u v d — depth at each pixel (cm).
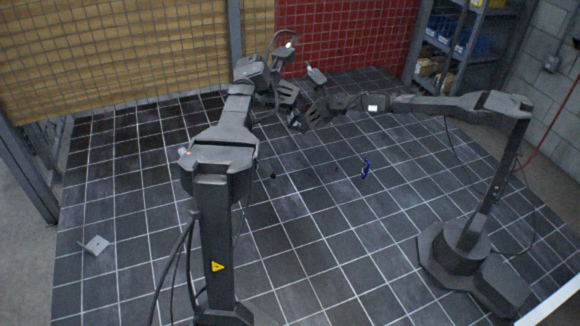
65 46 120.1
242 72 61.8
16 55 113.6
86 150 106.0
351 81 146.9
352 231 85.9
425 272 77.1
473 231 67.2
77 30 115.6
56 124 219.9
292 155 107.6
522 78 230.5
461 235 74.6
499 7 212.2
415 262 79.2
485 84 262.7
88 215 86.0
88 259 76.0
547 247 82.4
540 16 202.8
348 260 79.4
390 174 102.5
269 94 76.8
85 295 69.1
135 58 132.7
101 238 80.6
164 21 130.4
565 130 207.3
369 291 73.4
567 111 202.7
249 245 81.7
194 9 132.0
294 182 98.5
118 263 75.9
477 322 67.5
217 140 47.4
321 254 80.4
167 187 95.1
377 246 82.6
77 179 95.9
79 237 80.5
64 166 200.2
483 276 70.4
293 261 78.7
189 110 125.1
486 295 70.7
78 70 128.4
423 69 279.5
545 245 82.9
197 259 78.0
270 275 75.8
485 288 70.4
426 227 87.4
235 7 133.0
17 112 127.6
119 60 133.1
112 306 67.8
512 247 82.6
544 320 134.1
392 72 201.5
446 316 68.8
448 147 114.0
